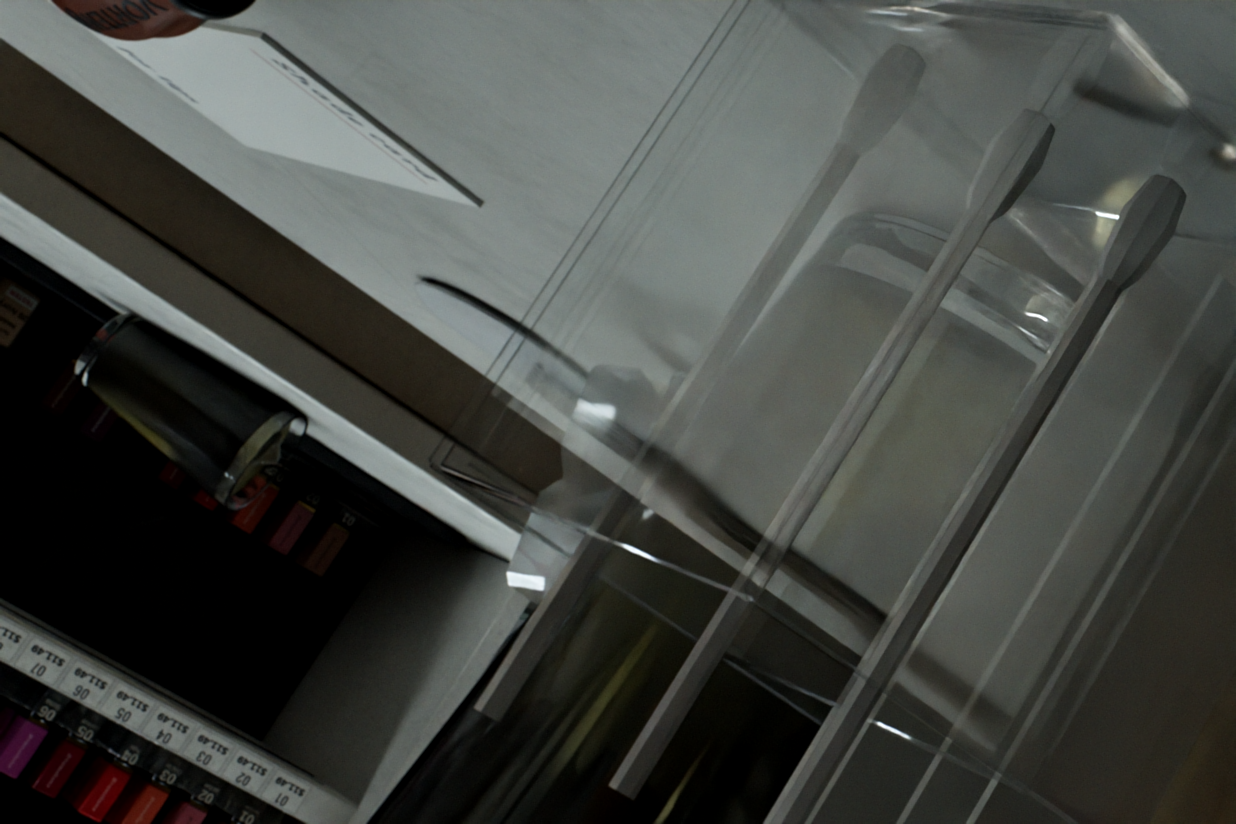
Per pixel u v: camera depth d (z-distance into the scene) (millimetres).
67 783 2153
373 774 2103
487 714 285
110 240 1680
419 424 1833
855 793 316
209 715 2167
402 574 2260
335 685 2225
